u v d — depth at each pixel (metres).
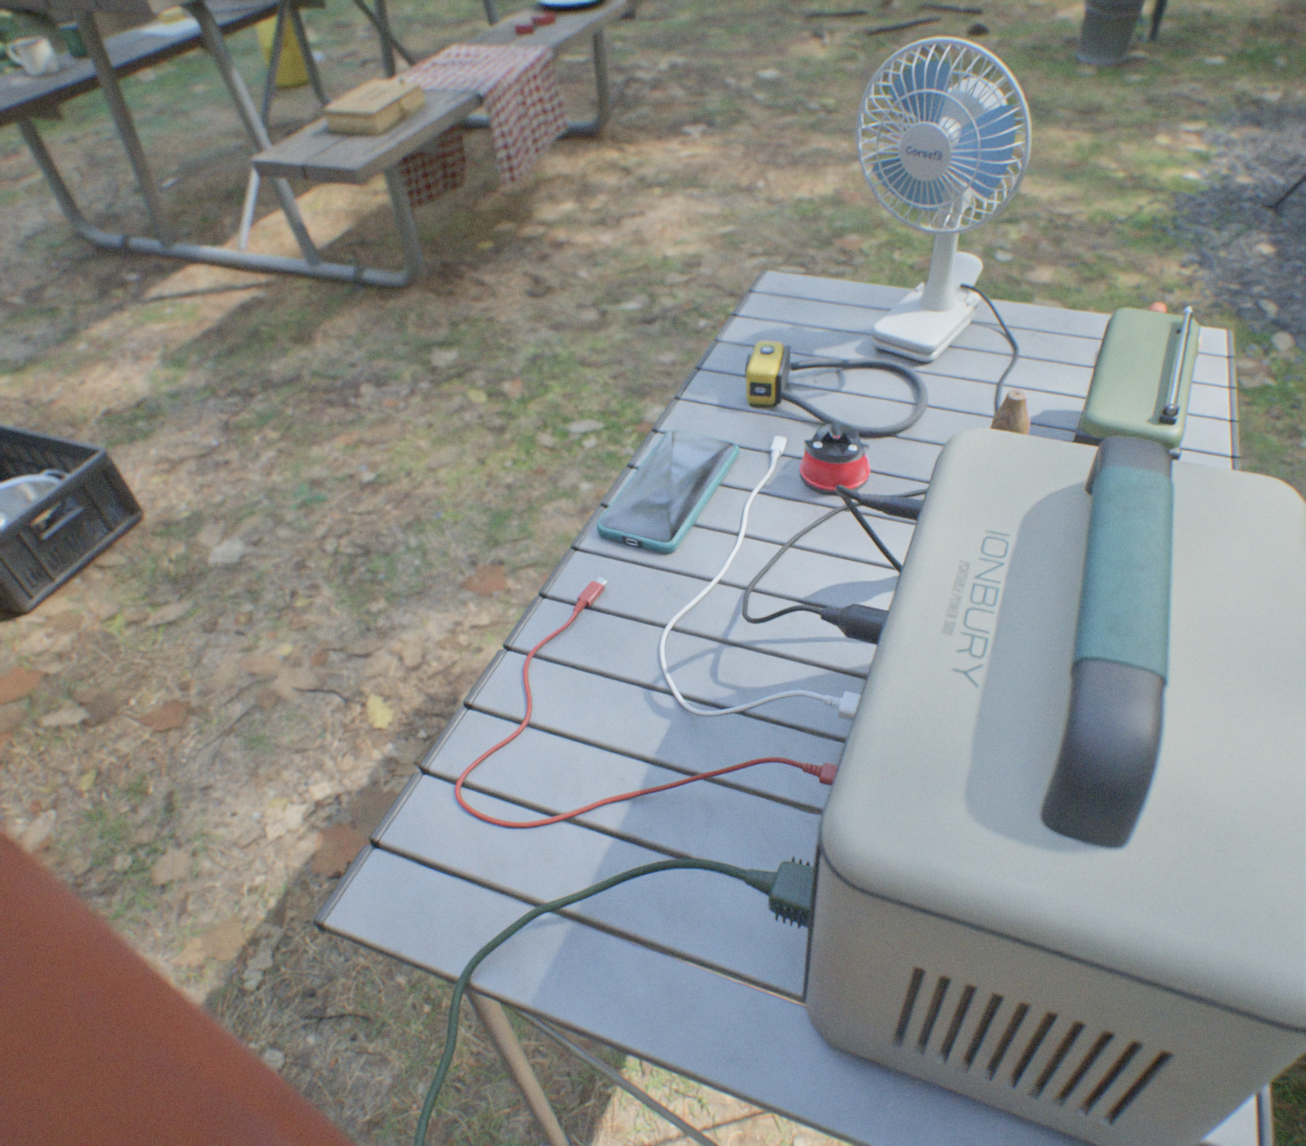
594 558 0.767
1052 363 0.936
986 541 0.461
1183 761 0.365
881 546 0.642
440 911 0.553
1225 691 0.388
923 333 0.946
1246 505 0.470
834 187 2.821
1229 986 0.309
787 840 0.573
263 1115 0.235
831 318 1.024
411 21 4.616
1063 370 0.926
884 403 0.901
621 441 1.939
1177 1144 0.402
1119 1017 0.346
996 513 0.476
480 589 1.644
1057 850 0.341
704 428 0.889
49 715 1.495
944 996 0.388
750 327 1.020
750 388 0.896
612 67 3.845
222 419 2.095
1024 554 0.453
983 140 0.812
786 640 0.690
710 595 0.728
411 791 0.616
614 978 0.519
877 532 0.769
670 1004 0.507
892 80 3.524
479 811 0.601
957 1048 0.417
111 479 1.762
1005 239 2.500
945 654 0.411
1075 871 0.335
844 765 0.379
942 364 0.945
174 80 4.099
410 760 1.390
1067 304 2.242
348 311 2.426
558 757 0.628
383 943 0.541
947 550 0.458
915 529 0.494
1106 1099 0.396
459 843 0.585
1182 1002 0.323
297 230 2.483
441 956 0.534
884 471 0.827
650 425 1.970
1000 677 0.400
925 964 0.375
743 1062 0.483
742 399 0.920
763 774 0.609
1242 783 0.356
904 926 0.360
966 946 0.353
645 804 0.598
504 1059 0.774
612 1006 0.508
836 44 3.899
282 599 1.657
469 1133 1.028
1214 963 0.311
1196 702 0.385
